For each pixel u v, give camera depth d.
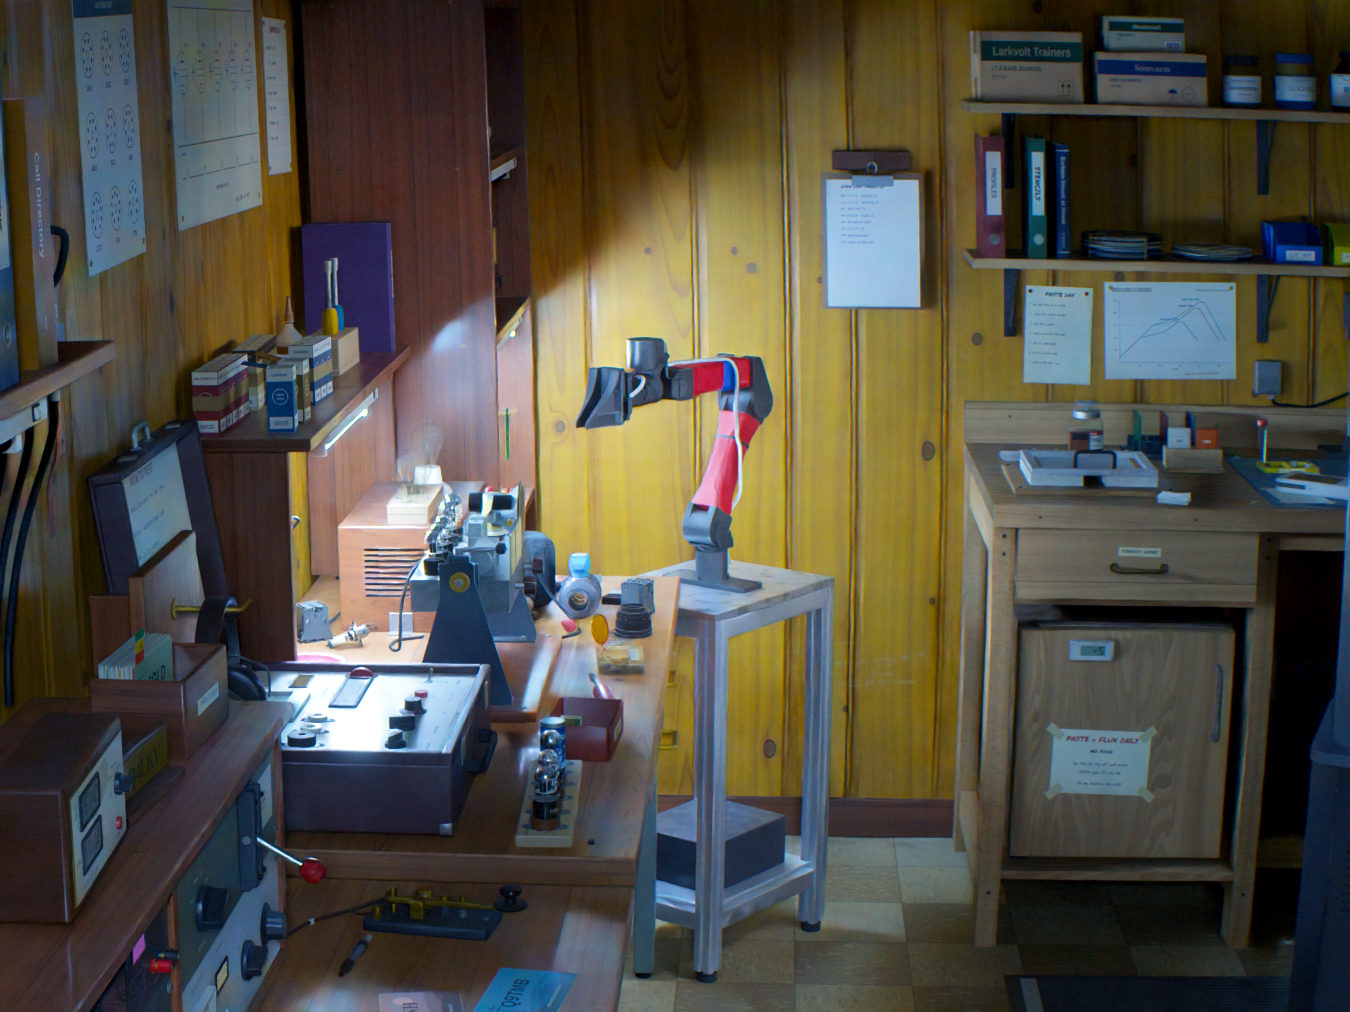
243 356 3.694
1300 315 4.734
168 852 2.255
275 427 3.563
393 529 4.098
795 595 4.502
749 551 5.200
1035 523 4.331
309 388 3.643
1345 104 4.485
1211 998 4.217
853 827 5.271
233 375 3.633
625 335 5.157
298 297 4.487
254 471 3.532
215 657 2.622
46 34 2.926
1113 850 4.494
